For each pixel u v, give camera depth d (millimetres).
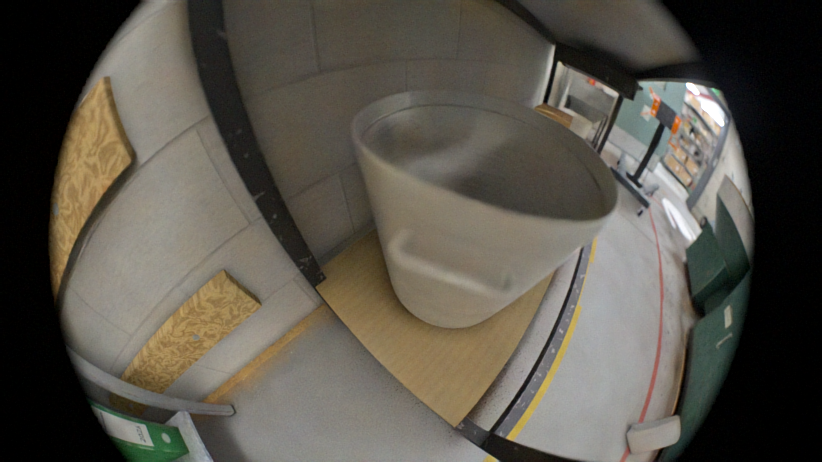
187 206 212
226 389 427
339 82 291
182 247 228
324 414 435
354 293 442
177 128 146
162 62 71
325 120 322
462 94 318
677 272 613
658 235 828
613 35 194
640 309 544
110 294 105
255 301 388
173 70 93
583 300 620
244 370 482
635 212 967
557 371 478
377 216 240
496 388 476
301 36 193
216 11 62
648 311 526
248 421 378
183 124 150
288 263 446
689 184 1550
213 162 217
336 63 263
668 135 1048
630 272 672
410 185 139
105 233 89
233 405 399
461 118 351
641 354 418
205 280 290
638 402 292
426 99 318
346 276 467
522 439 363
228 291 317
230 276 325
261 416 399
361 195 507
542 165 315
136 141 99
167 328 220
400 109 308
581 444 290
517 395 325
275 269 424
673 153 1649
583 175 229
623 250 758
